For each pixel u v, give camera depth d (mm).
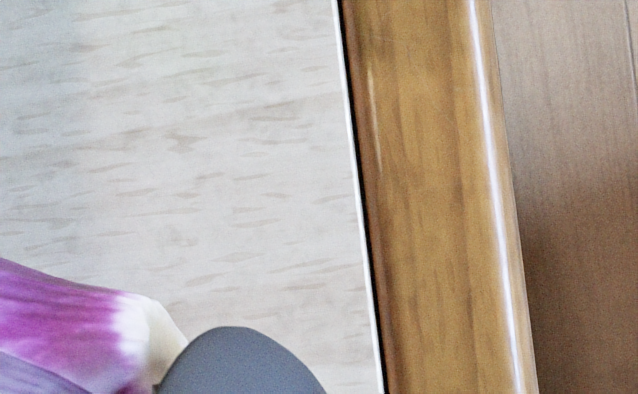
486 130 169
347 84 173
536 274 914
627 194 908
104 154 174
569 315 912
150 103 173
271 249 171
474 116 169
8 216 175
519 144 916
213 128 172
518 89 917
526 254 915
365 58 171
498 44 919
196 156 172
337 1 174
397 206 170
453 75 169
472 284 169
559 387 912
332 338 170
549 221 914
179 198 173
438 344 169
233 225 172
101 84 174
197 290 172
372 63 170
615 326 908
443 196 169
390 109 170
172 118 173
